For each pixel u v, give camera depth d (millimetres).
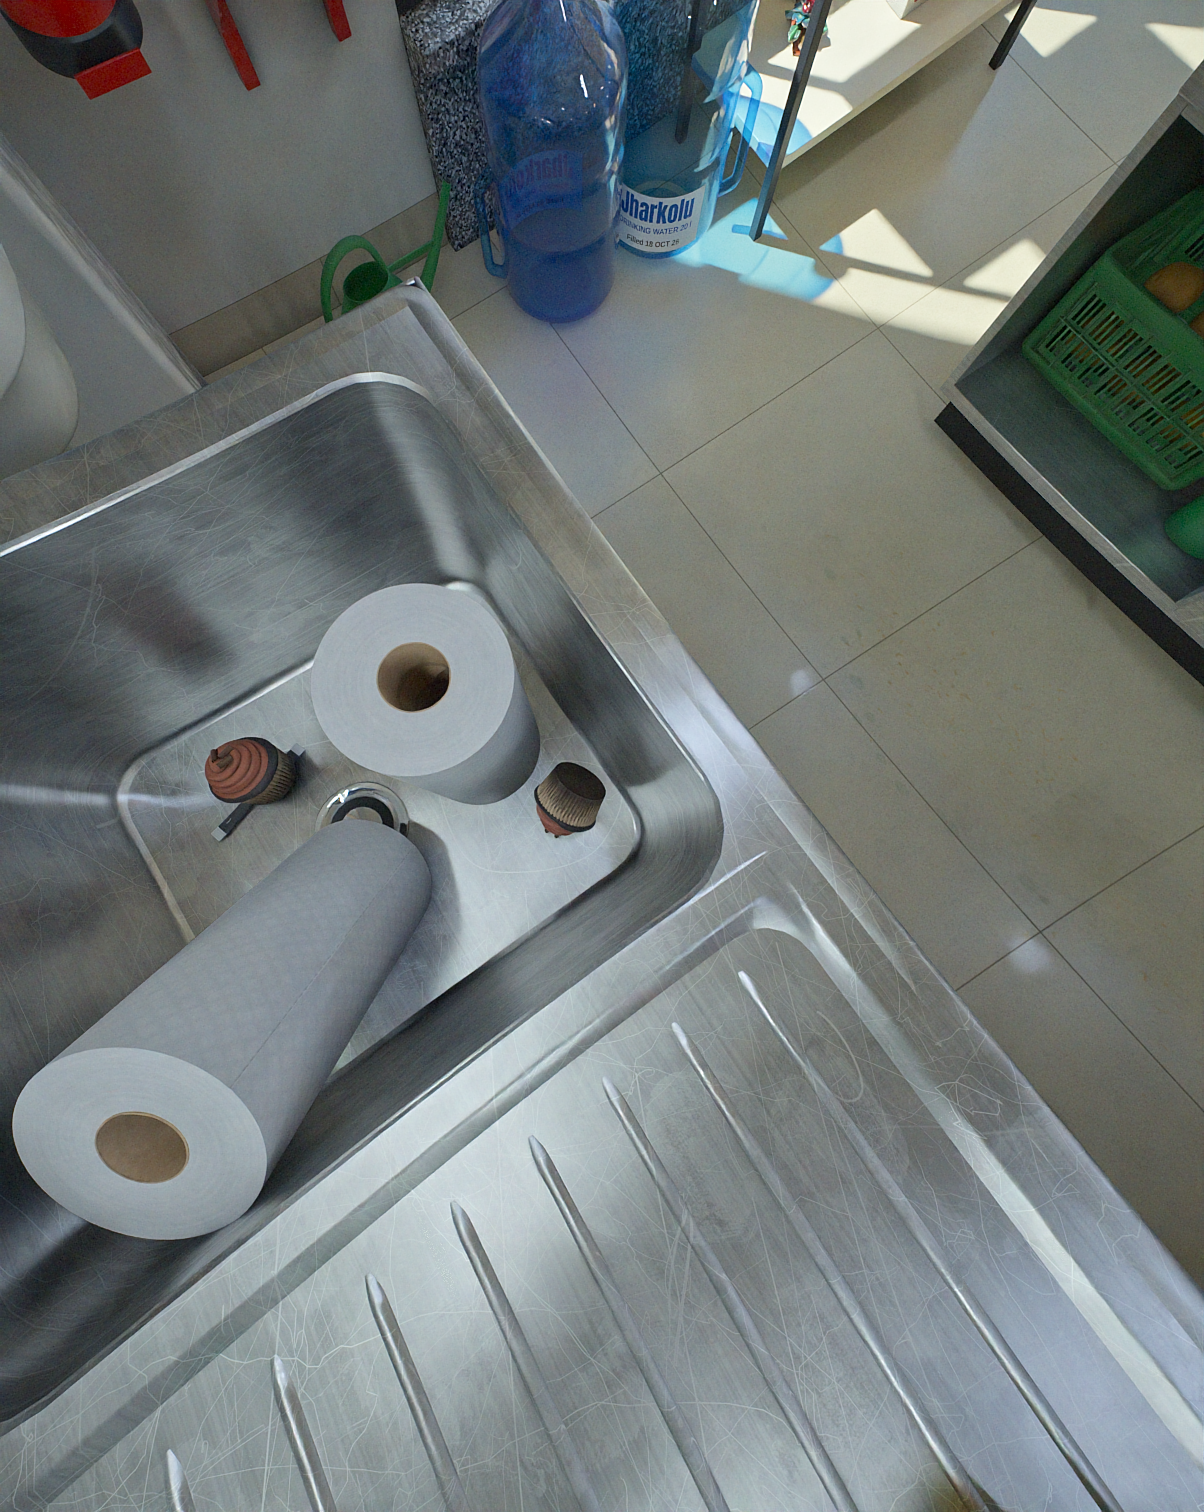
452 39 1111
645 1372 277
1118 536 1142
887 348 1373
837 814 1169
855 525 1292
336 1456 276
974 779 1181
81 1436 274
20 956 415
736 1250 287
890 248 1420
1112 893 1139
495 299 1411
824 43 1342
